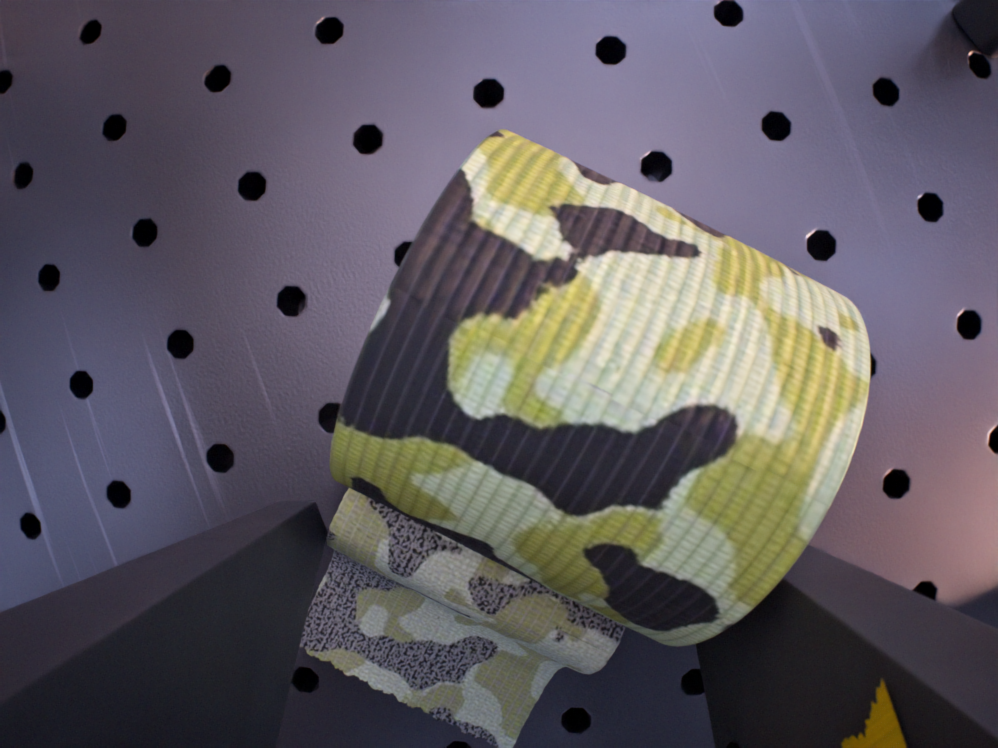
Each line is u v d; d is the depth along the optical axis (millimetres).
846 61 107
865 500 109
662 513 58
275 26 114
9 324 120
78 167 118
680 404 57
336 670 117
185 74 115
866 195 107
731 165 109
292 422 116
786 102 108
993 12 94
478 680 114
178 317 117
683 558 59
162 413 118
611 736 114
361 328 115
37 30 117
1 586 122
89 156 117
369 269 114
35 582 121
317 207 114
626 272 59
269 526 81
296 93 114
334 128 114
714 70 109
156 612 52
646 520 59
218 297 116
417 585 95
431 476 64
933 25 105
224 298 116
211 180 116
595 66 110
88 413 119
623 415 57
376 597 115
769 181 109
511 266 58
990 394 107
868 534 109
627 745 114
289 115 114
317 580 117
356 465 68
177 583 58
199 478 118
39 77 118
